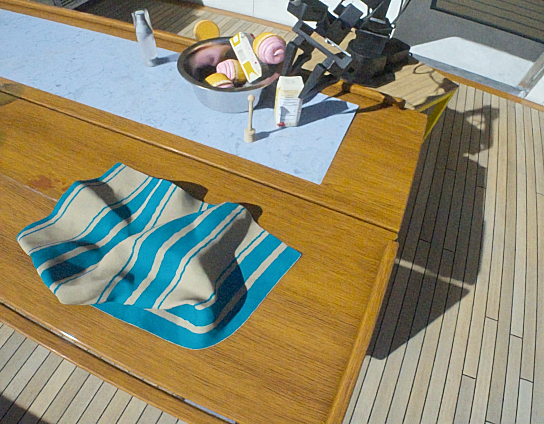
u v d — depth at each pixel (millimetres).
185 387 400
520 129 1855
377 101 753
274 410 393
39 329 447
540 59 1872
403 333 1154
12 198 532
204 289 437
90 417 934
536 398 1046
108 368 428
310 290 485
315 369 424
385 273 485
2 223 504
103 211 508
